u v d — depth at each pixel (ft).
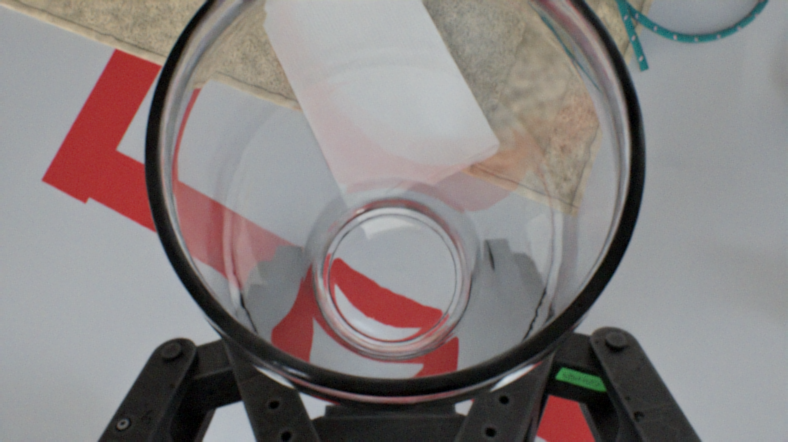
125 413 0.419
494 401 0.391
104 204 1.260
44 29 1.324
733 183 1.181
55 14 1.312
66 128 1.289
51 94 1.302
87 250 1.250
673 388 1.138
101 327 1.227
